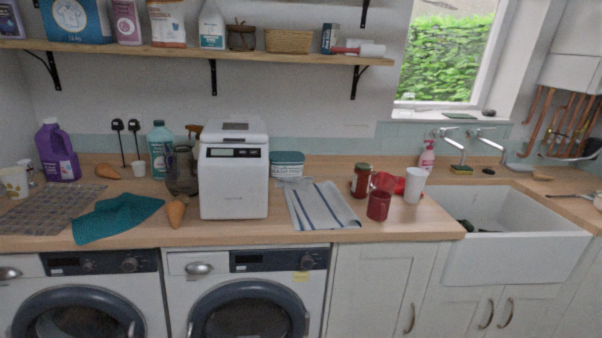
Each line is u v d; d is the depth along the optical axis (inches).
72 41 46.23
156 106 57.52
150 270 44.28
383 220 45.06
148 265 43.90
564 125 68.30
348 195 53.89
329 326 52.02
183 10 47.46
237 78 57.02
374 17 55.31
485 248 48.07
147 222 43.68
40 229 40.66
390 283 49.91
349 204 51.05
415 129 64.75
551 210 55.78
